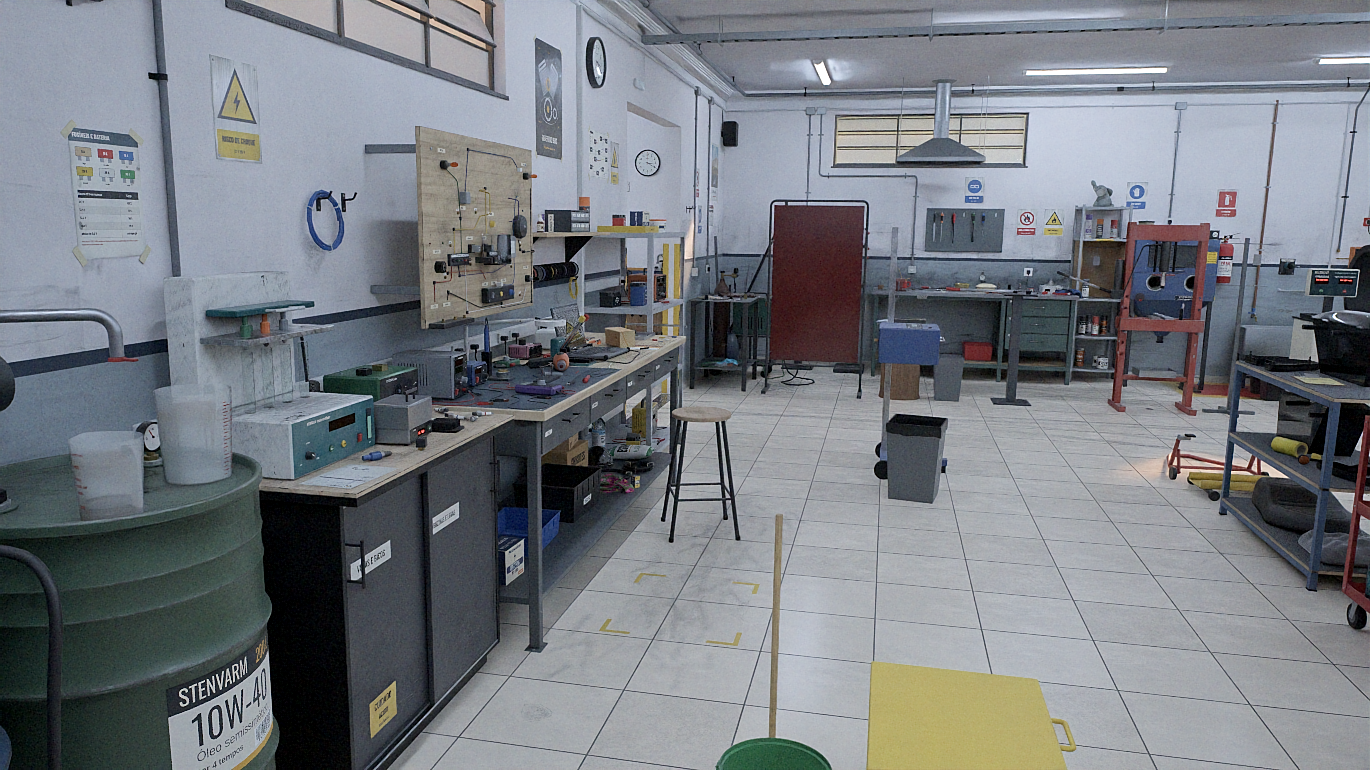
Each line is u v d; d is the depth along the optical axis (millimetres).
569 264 5355
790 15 6644
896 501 5446
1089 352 10114
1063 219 9961
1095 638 3651
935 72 8996
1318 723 3039
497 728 2947
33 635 1615
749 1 6246
